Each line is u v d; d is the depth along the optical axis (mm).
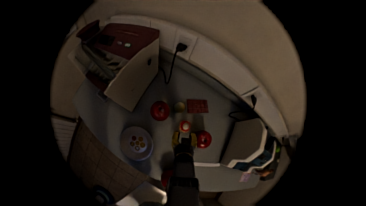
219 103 436
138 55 180
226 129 394
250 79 245
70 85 488
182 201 56
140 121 324
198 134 288
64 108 439
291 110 183
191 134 263
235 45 218
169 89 399
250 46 183
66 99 461
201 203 672
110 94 148
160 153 297
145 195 224
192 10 179
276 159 353
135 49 188
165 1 168
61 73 284
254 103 265
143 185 248
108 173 699
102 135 258
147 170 259
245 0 66
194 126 365
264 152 176
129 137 288
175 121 356
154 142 308
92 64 279
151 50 224
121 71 153
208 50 255
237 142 303
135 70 205
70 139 503
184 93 409
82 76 658
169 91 395
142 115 334
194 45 265
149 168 264
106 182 605
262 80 245
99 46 184
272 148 203
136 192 220
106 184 585
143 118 331
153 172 261
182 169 118
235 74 273
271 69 180
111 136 270
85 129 817
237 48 222
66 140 407
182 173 109
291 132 240
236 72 263
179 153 168
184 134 345
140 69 228
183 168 121
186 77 443
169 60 440
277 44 100
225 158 302
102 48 186
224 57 244
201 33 248
